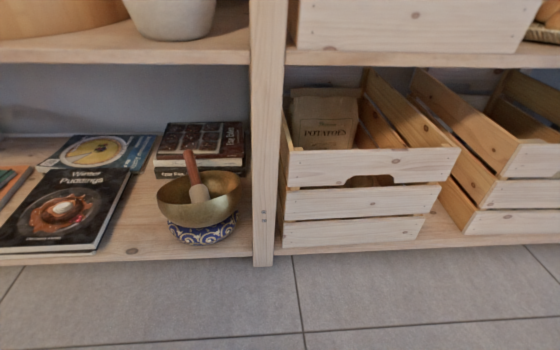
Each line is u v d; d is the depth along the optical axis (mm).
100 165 836
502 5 373
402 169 538
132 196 763
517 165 567
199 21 393
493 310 608
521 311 608
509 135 569
